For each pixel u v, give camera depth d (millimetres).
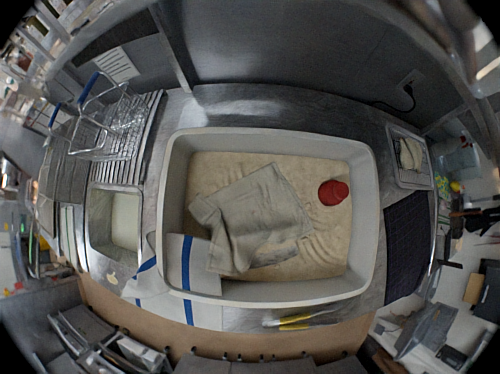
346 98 408
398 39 120
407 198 346
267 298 315
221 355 957
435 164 372
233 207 450
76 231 333
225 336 1022
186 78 349
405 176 359
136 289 300
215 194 458
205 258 366
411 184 354
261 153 480
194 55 303
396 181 349
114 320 961
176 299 309
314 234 443
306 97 404
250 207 450
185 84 369
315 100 402
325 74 346
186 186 461
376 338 680
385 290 298
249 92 406
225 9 169
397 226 331
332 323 269
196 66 347
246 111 394
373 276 312
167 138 384
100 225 399
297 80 396
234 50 298
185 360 701
